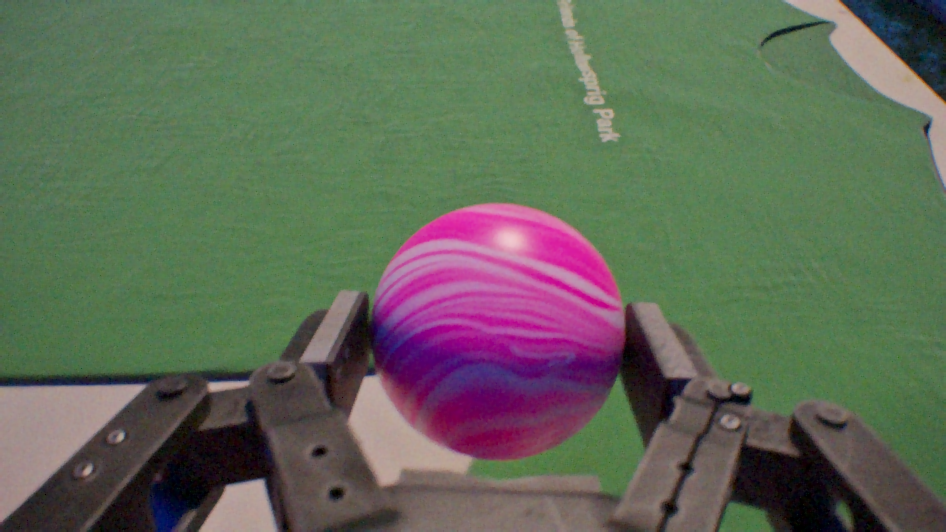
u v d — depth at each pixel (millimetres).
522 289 130
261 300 253
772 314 253
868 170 327
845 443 98
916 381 225
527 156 328
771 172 323
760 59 413
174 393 104
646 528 74
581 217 293
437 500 85
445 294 131
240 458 109
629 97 367
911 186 319
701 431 100
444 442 140
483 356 127
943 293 265
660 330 135
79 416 217
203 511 107
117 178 308
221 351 236
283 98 365
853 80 402
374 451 211
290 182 308
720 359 236
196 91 369
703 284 263
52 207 291
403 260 144
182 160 319
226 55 402
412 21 443
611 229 287
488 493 87
